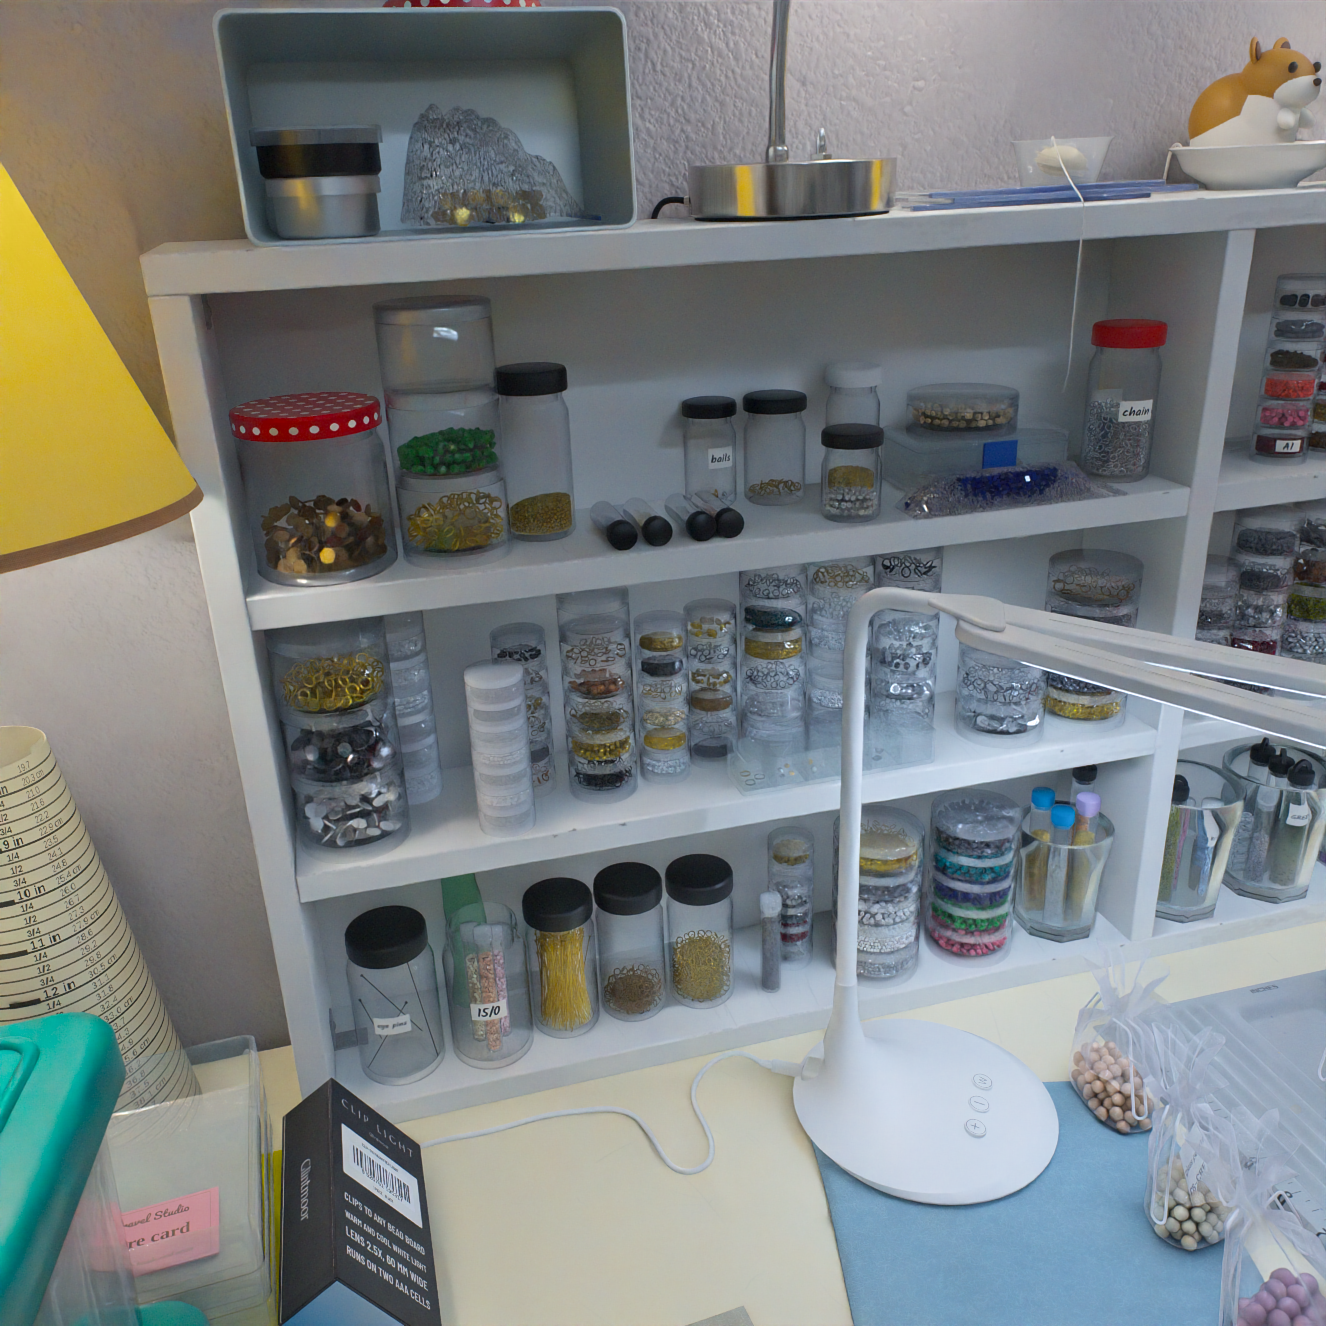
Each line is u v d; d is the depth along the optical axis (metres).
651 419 0.736
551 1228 0.672
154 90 0.623
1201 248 0.700
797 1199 0.684
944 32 0.718
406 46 0.603
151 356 0.667
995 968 0.840
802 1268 0.642
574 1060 0.770
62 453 0.421
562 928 0.754
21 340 0.421
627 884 0.777
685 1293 0.630
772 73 0.636
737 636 0.807
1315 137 0.807
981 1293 0.621
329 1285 0.550
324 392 0.649
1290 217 0.683
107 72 0.615
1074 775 0.848
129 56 0.615
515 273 0.583
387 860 0.683
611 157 0.617
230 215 0.653
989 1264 0.637
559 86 0.652
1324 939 0.888
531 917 0.757
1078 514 0.720
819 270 0.731
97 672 0.722
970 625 0.605
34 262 0.449
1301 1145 0.691
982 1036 0.803
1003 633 0.603
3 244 0.433
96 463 0.435
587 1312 0.622
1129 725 0.806
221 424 0.614
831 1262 0.645
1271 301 0.822
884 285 0.745
